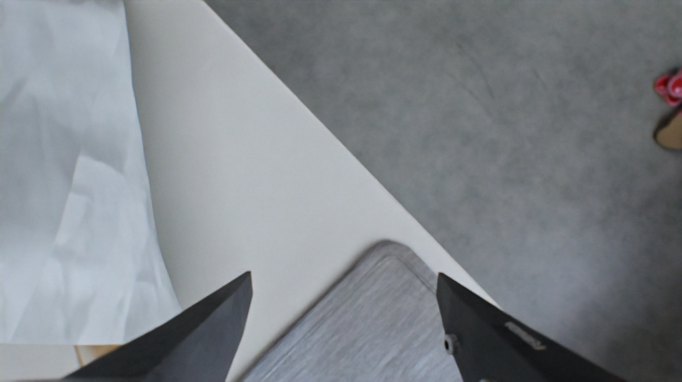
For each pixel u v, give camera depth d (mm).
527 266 985
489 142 1009
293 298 231
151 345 77
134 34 240
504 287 978
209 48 242
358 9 1025
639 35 1055
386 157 993
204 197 233
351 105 1001
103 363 71
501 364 80
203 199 233
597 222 1004
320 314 228
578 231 999
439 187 993
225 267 230
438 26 1031
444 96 1015
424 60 1021
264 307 229
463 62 1025
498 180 1001
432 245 237
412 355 229
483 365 89
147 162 234
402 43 1022
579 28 1049
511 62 1031
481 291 237
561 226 999
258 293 230
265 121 239
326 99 999
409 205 985
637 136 1030
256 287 230
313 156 239
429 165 996
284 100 241
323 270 233
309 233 235
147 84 238
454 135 1007
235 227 233
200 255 230
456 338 103
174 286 228
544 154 1013
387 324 230
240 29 1005
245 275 117
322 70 1005
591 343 976
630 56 1049
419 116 1007
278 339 228
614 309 986
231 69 241
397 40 1022
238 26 1005
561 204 1004
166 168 234
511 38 1037
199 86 239
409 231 237
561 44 1043
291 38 1009
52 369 221
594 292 987
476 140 1008
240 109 239
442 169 997
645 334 984
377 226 237
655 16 1063
